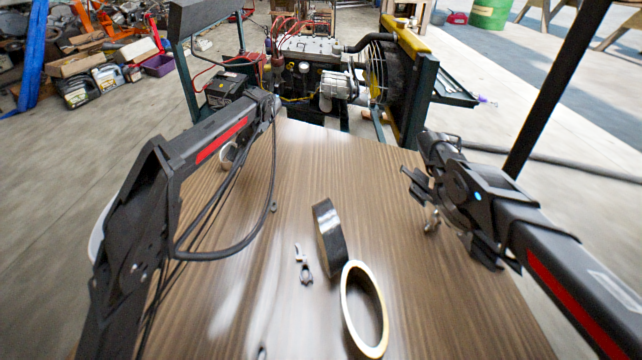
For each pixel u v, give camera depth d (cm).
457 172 24.2
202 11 89.1
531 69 184.4
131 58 199.8
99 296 17.9
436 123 130.0
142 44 214.7
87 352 16.8
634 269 67.5
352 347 25.5
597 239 74.9
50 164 114.3
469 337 26.9
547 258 15.2
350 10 429.1
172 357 26.5
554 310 60.5
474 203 21.8
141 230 17.9
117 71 195.9
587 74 173.3
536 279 15.9
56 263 75.2
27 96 157.7
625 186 91.0
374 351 23.6
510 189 21.2
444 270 32.7
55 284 70.1
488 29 283.6
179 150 23.4
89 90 168.0
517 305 29.2
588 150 108.0
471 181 22.3
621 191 89.2
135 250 17.2
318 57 89.3
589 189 90.5
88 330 17.4
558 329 57.5
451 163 25.6
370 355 23.4
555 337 56.3
